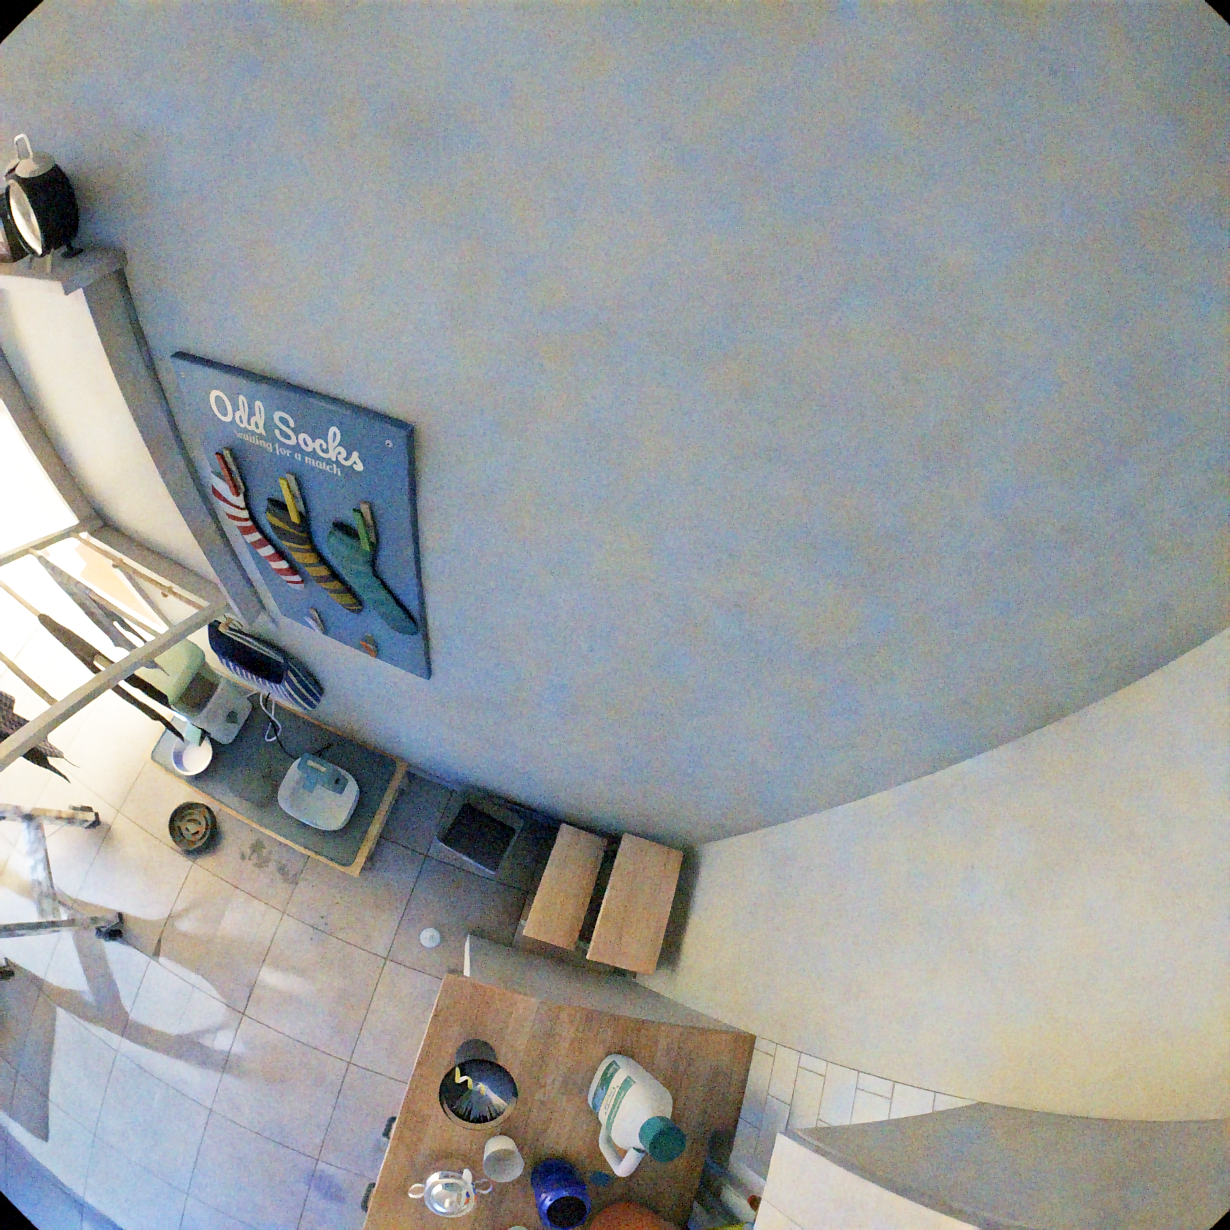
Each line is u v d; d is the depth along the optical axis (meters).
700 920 1.218
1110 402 0.218
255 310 0.318
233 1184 0.633
